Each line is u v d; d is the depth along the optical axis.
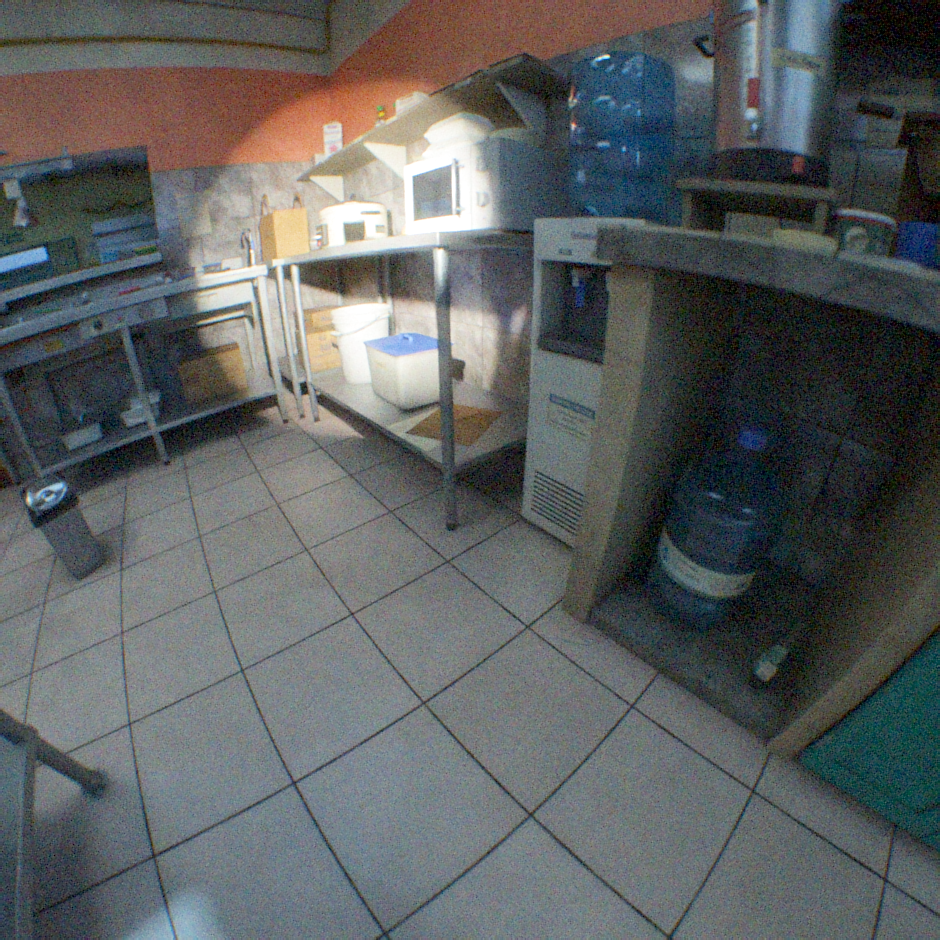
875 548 0.583
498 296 1.556
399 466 1.670
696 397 0.882
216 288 1.676
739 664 0.731
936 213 0.372
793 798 0.486
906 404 0.606
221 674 0.795
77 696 0.653
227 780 0.576
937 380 0.498
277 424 2.099
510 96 0.923
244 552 1.190
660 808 0.537
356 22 1.450
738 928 0.326
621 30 0.719
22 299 1.303
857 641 0.462
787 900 0.339
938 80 0.307
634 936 0.353
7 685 0.615
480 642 0.922
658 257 0.483
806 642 0.742
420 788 0.609
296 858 0.470
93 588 0.977
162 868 0.400
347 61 1.646
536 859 0.486
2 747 0.345
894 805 0.348
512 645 0.912
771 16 0.299
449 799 0.591
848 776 0.420
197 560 1.142
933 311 0.241
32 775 0.340
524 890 0.440
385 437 1.913
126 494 1.480
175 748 0.610
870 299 0.292
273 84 1.664
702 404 0.943
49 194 3.352
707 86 0.658
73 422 1.483
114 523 1.289
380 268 2.087
